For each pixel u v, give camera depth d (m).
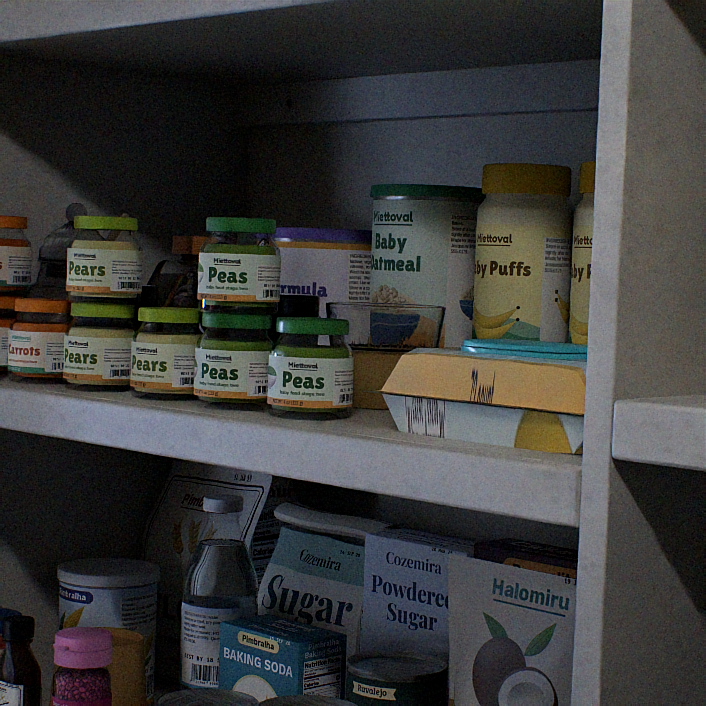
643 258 0.877
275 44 1.321
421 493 0.962
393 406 1.048
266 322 1.162
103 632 1.294
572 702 0.886
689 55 0.895
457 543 1.317
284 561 1.452
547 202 1.204
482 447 0.975
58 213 1.505
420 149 1.500
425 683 1.184
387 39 1.267
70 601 1.446
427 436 1.026
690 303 0.911
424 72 1.467
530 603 1.100
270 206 1.644
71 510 1.537
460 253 1.285
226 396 1.148
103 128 1.535
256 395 1.153
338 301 1.367
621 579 0.881
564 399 0.951
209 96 1.623
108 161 1.542
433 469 0.955
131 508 1.587
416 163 1.503
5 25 1.264
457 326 1.288
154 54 1.415
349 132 1.564
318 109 1.564
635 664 0.896
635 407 0.854
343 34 1.248
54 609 1.530
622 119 0.859
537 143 1.404
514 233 1.200
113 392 1.268
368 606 1.350
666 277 0.893
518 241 1.200
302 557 1.441
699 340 0.920
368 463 0.992
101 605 1.435
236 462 1.078
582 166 1.164
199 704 1.204
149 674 1.468
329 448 1.016
